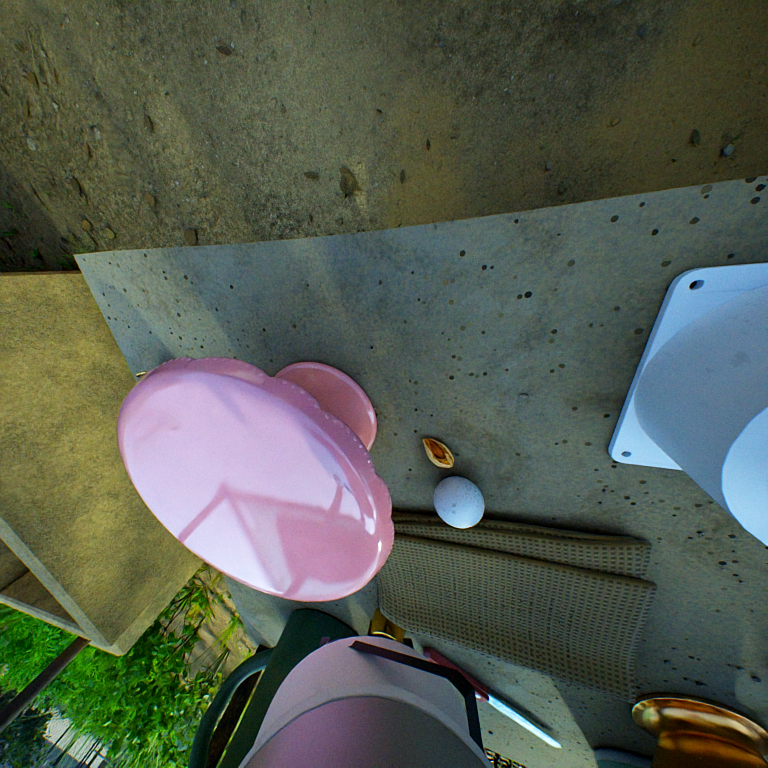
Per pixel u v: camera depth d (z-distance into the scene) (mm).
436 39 707
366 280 211
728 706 286
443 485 246
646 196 154
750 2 574
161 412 161
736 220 149
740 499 132
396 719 67
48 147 1146
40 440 1227
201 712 2711
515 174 762
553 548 246
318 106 826
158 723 2373
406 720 67
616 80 656
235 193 1002
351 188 880
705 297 158
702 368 145
